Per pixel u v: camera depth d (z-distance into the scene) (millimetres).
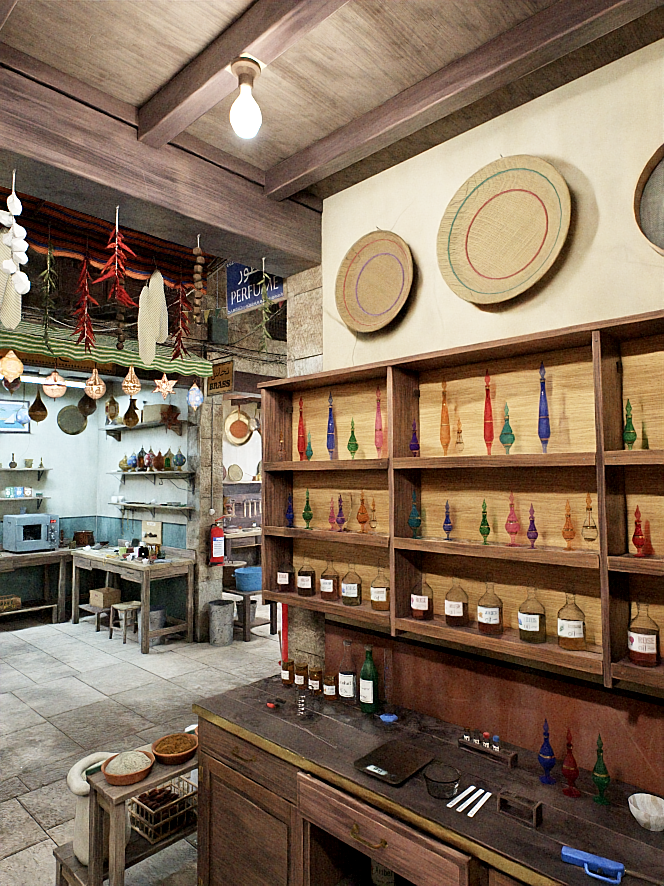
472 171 2050
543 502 1813
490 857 1345
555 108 1846
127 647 5803
